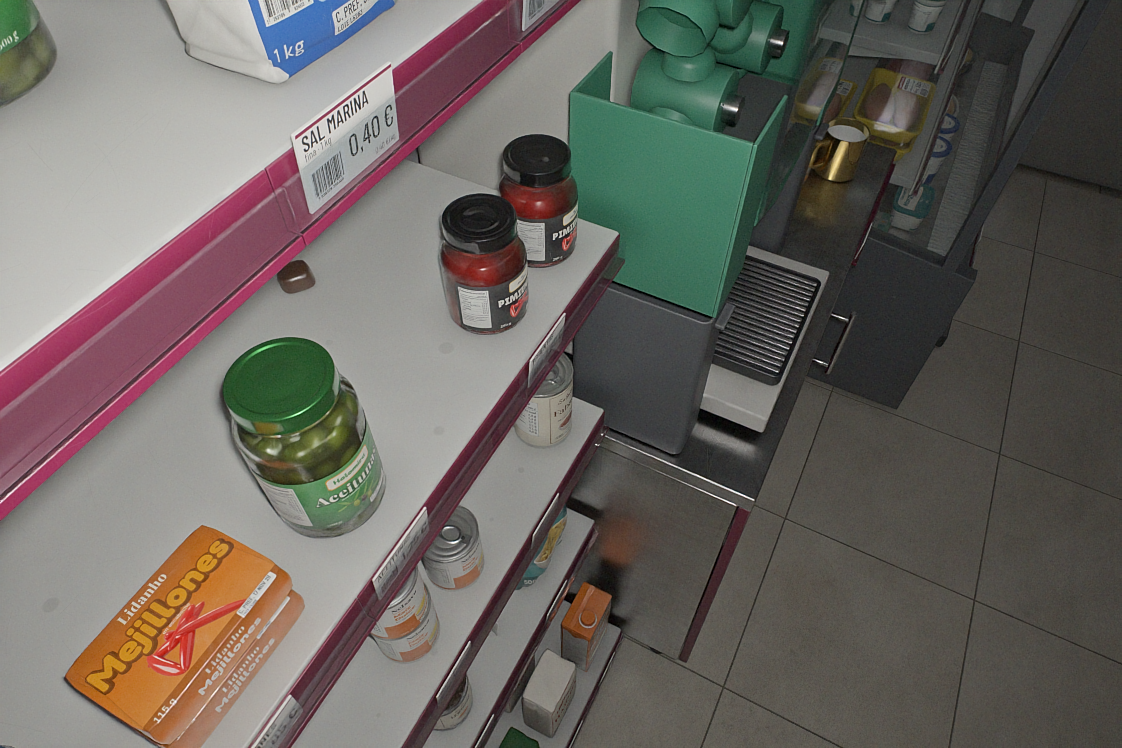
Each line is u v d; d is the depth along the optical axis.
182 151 0.285
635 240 0.758
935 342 1.773
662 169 0.680
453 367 0.618
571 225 0.671
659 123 0.647
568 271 0.693
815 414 2.023
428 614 0.715
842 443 1.964
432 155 0.936
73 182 0.272
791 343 1.073
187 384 0.603
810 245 1.291
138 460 0.557
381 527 0.525
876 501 1.855
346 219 0.736
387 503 0.537
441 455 0.563
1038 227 2.537
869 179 1.413
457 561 0.751
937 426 2.003
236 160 0.281
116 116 0.299
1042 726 1.527
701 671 1.588
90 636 0.474
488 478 0.895
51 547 0.512
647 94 0.784
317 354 0.447
